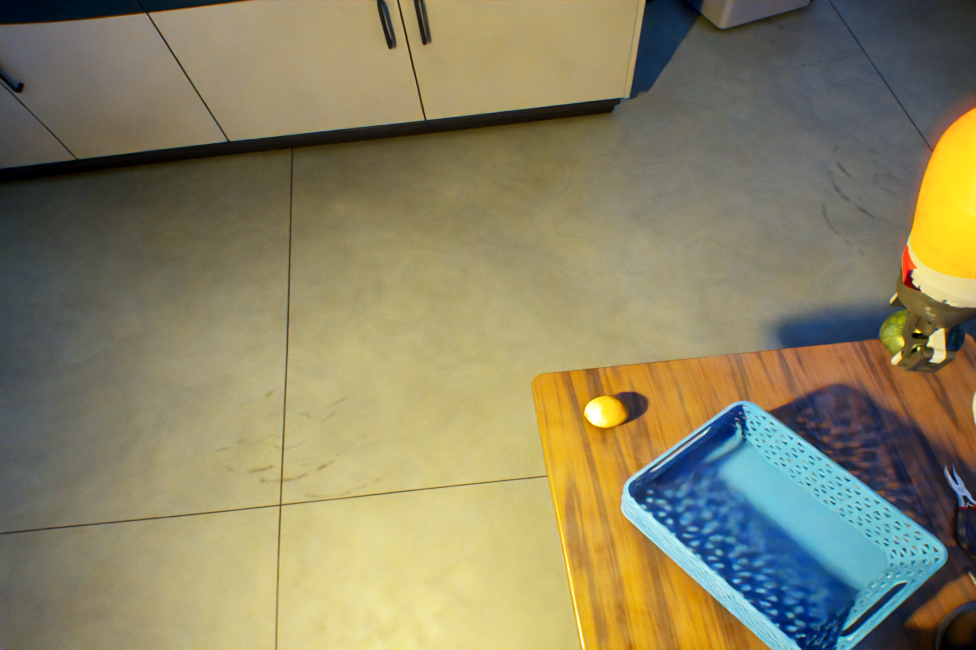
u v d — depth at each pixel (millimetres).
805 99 2231
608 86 2057
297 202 2143
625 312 1846
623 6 1792
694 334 1795
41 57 1765
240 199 2166
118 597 1536
